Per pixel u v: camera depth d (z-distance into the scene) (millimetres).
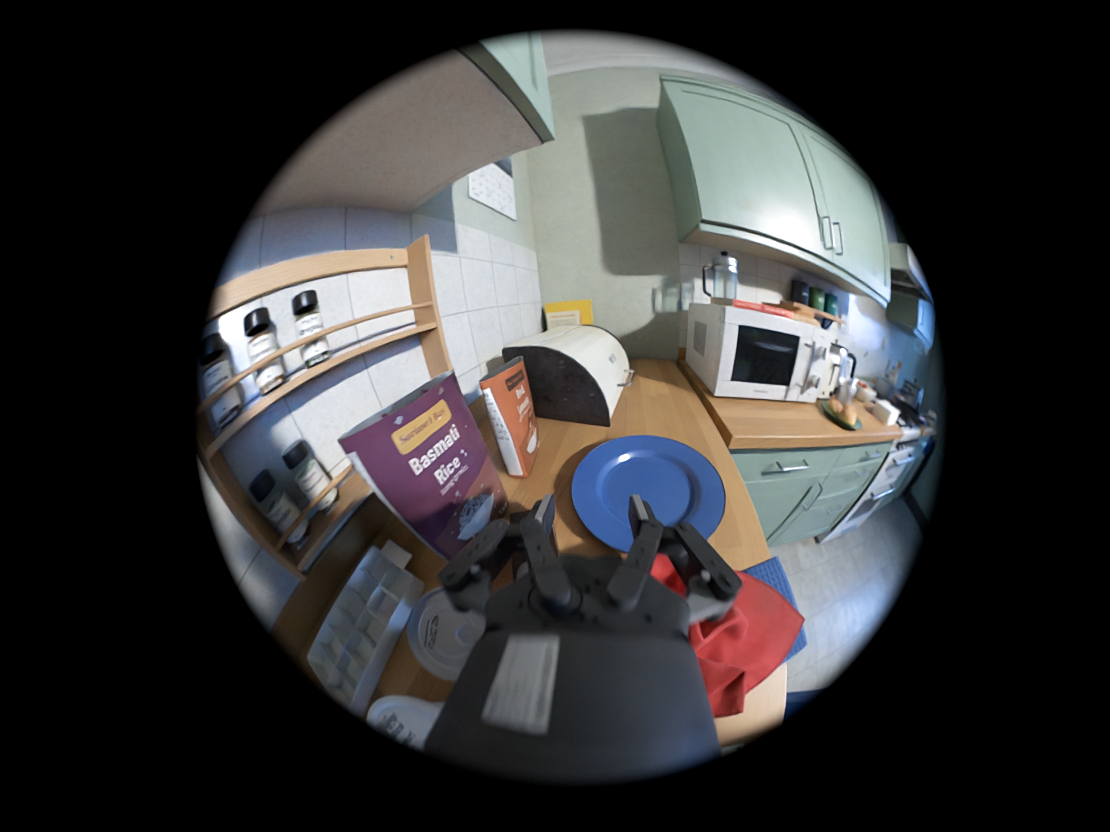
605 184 572
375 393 254
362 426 123
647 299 809
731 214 327
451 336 424
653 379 694
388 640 78
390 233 201
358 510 199
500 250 548
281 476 83
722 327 435
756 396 477
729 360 460
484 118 68
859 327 371
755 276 587
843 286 318
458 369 460
